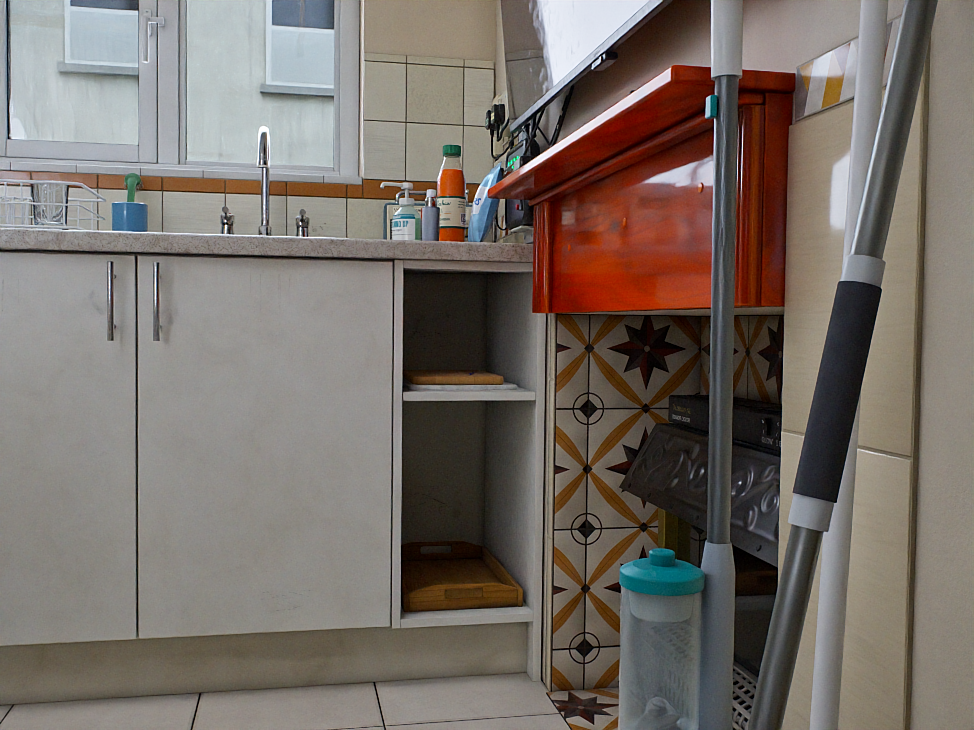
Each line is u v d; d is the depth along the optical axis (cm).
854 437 80.6
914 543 84.3
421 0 254.3
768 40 110.8
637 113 115.9
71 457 187.2
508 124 227.6
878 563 88.6
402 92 253.4
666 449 179.6
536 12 177.3
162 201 243.1
